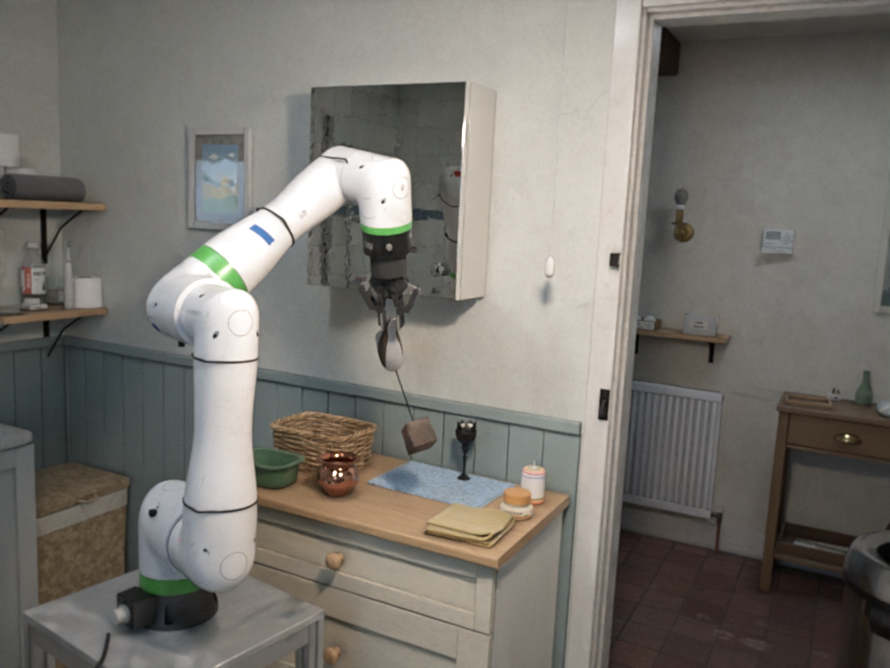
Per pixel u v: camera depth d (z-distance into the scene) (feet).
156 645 4.624
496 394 6.589
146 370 8.453
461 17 6.374
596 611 6.384
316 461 6.432
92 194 8.596
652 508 12.630
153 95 8.024
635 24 5.704
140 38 8.023
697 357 12.052
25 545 7.315
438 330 6.780
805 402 10.454
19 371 8.590
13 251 8.414
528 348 6.411
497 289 6.482
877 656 6.410
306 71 7.127
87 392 8.932
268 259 4.912
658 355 12.325
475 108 5.994
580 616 6.400
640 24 5.699
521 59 6.178
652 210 12.130
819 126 10.952
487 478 6.548
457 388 6.754
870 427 10.033
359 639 5.753
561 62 6.033
